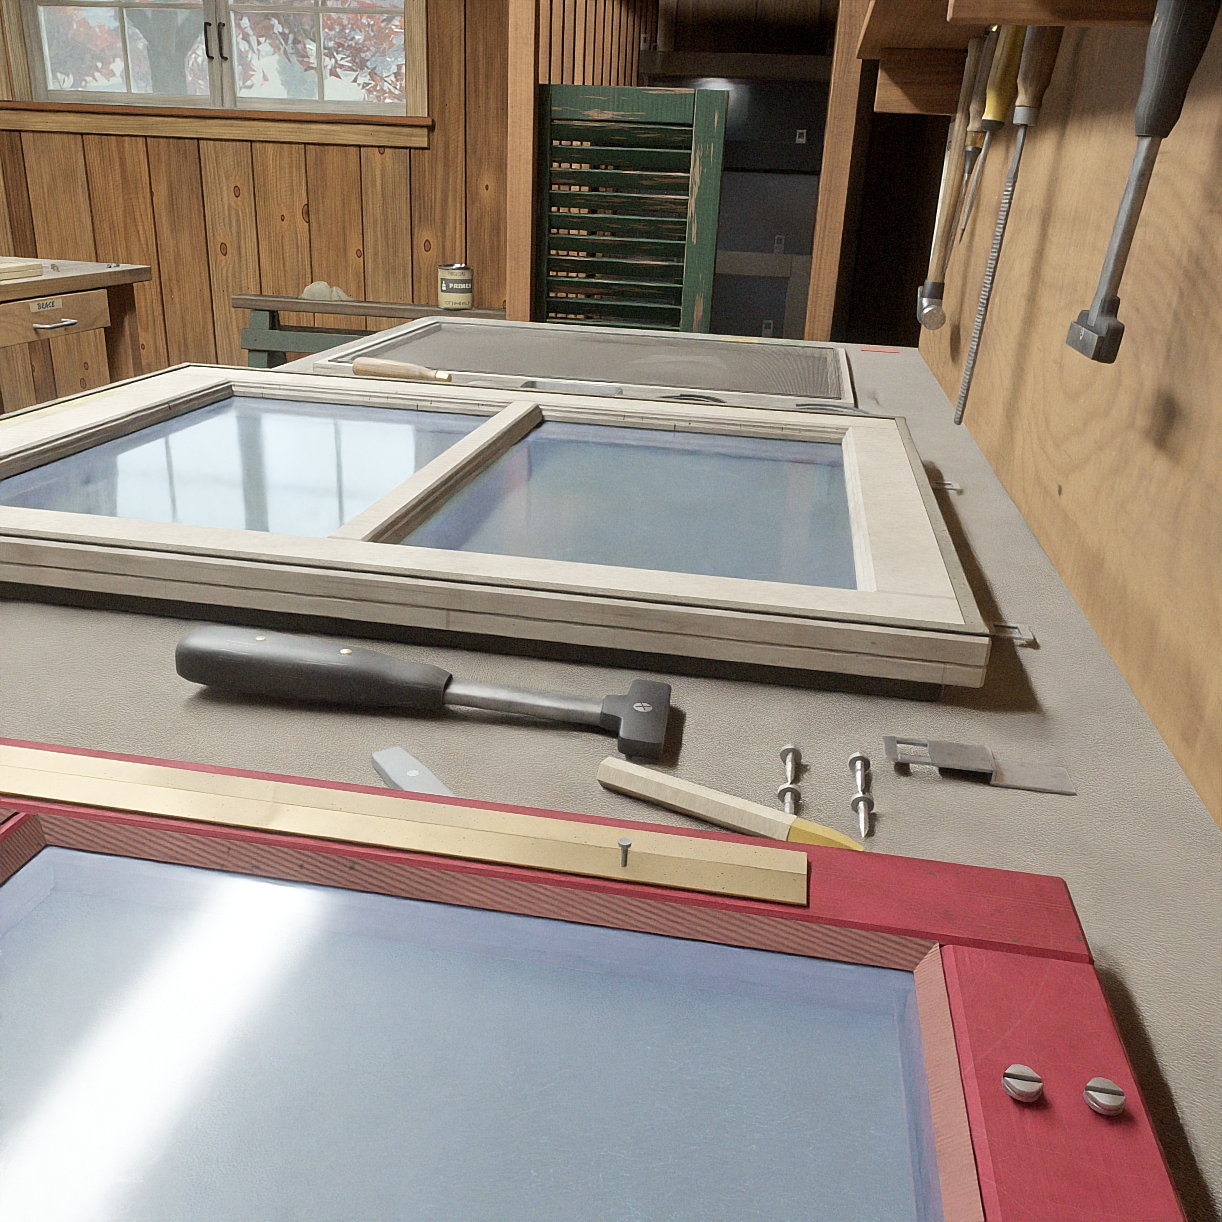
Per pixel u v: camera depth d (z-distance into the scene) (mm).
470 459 839
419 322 1850
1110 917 400
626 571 607
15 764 408
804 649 557
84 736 491
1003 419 1008
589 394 1080
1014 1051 296
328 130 3602
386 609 589
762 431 1016
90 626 605
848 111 1800
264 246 3793
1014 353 989
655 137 1917
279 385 1086
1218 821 458
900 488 802
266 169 3698
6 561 621
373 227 3706
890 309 3515
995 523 872
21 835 374
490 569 601
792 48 3301
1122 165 704
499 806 399
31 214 3901
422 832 378
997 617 678
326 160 3654
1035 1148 267
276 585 595
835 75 1784
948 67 1493
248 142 3677
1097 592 661
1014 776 490
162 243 3852
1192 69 512
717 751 503
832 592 590
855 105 1795
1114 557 635
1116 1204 253
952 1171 266
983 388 1131
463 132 3548
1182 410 550
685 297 1991
